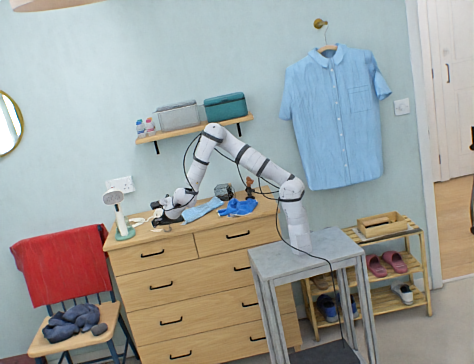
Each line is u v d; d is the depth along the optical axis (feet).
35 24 8.830
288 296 9.147
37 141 9.413
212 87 9.397
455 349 9.077
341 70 9.027
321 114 9.238
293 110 9.116
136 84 9.266
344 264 7.282
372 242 9.553
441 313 10.147
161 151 9.663
